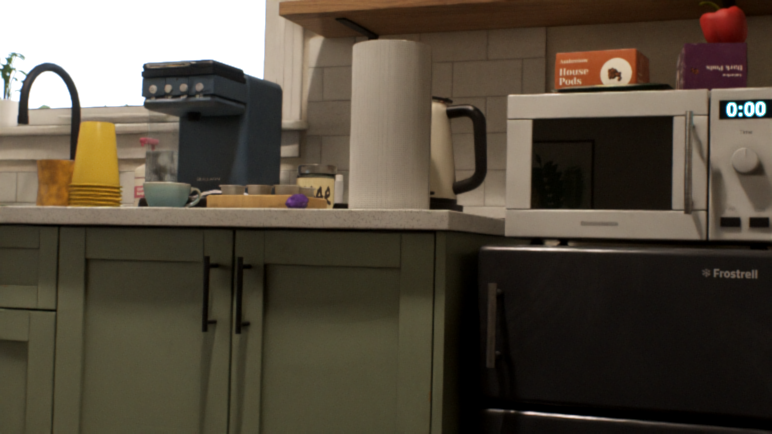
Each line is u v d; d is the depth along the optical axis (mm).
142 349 1930
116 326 1952
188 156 2271
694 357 1643
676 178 1781
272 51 2636
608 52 1992
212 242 1879
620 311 1686
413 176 1791
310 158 2492
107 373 1955
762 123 1737
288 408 1822
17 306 2024
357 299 1786
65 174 2080
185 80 2134
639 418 1680
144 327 1931
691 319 1647
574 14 2188
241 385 1847
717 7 1943
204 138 2258
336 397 1791
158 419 1912
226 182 2232
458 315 1790
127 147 2671
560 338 1718
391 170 1779
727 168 1753
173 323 1910
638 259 1680
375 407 1766
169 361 1909
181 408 1896
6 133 2772
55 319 1994
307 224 1788
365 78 1801
